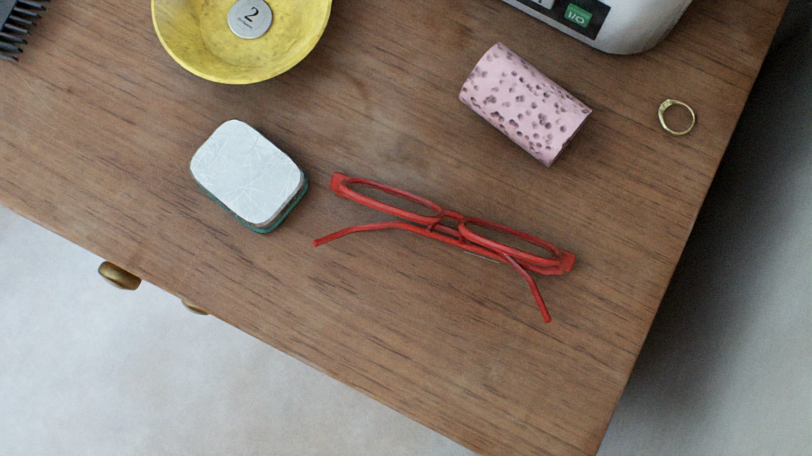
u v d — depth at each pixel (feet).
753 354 1.353
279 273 1.281
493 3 1.389
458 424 1.228
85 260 4.114
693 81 1.357
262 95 1.350
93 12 1.384
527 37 1.375
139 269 1.282
